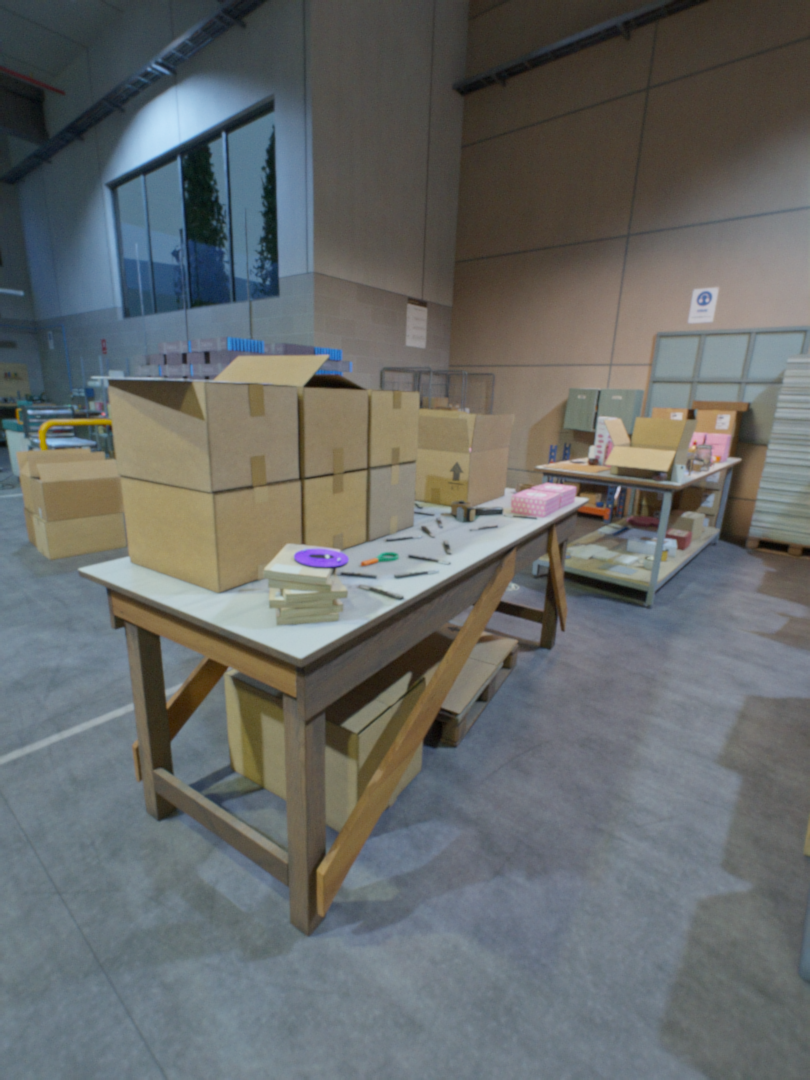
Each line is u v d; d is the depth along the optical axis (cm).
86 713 223.6
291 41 523.7
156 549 144.3
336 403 156.8
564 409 676.5
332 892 131.5
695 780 197.1
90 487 423.7
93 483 424.7
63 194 921.6
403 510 199.0
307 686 112.1
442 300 736.2
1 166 1037.5
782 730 229.7
